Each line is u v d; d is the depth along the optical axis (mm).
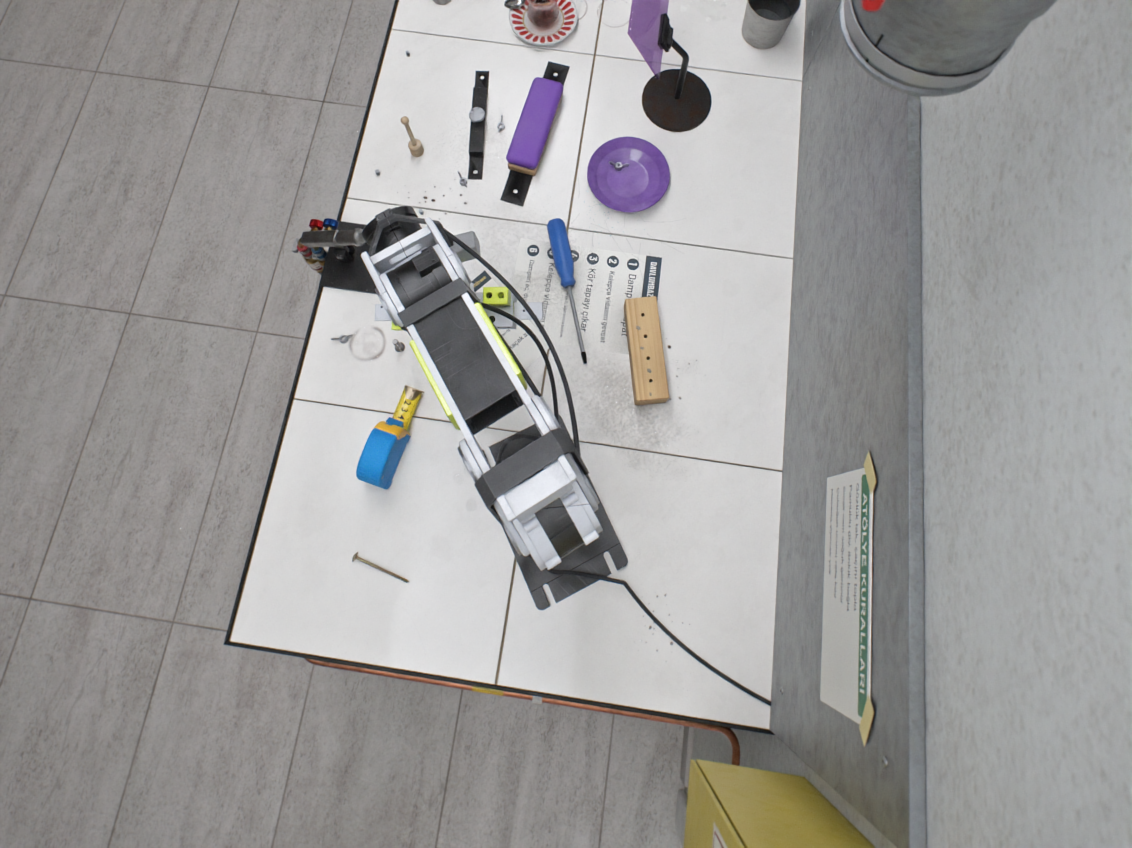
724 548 1096
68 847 1618
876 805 665
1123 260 467
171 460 1883
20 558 1807
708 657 1049
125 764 1668
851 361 888
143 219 2095
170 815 1637
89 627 1758
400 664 1045
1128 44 490
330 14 2321
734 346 1195
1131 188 468
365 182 1286
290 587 1077
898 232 795
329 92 2230
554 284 1227
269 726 1693
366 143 1311
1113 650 431
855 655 753
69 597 1779
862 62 537
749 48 1377
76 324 1996
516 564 1088
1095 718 438
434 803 1646
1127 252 464
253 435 1903
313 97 2225
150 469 1875
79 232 2082
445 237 892
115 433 1904
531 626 1062
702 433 1150
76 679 1723
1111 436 456
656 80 1344
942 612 631
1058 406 512
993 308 615
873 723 694
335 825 1632
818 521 930
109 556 1809
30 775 1661
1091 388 481
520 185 1282
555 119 1328
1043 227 559
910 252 762
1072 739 455
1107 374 467
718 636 1058
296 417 1156
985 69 513
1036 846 474
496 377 742
